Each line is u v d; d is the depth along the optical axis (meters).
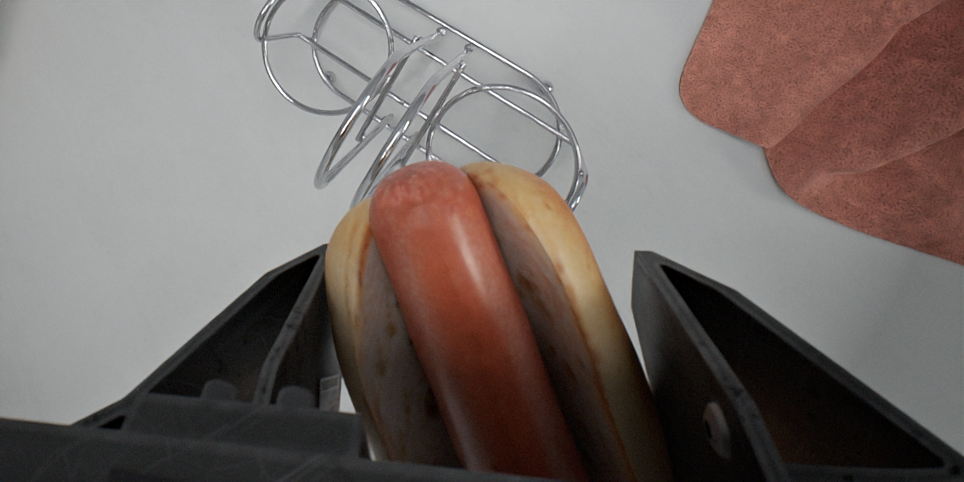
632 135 0.324
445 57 0.359
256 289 0.103
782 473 0.059
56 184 0.460
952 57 0.256
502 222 0.095
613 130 0.327
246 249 0.404
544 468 0.086
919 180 0.272
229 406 0.056
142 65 0.433
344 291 0.095
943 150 0.273
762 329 0.083
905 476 0.064
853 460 0.076
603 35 0.329
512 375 0.086
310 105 0.388
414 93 0.365
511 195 0.091
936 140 0.257
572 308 0.086
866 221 0.285
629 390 0.089
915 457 0.068
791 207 0.299
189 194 0.419
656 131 0.320
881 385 0.286
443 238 0.086
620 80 0.326
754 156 0.304
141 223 0.433
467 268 0.087
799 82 0.284
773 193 0.302
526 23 0.343
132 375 0.435
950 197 0.269
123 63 0.439
